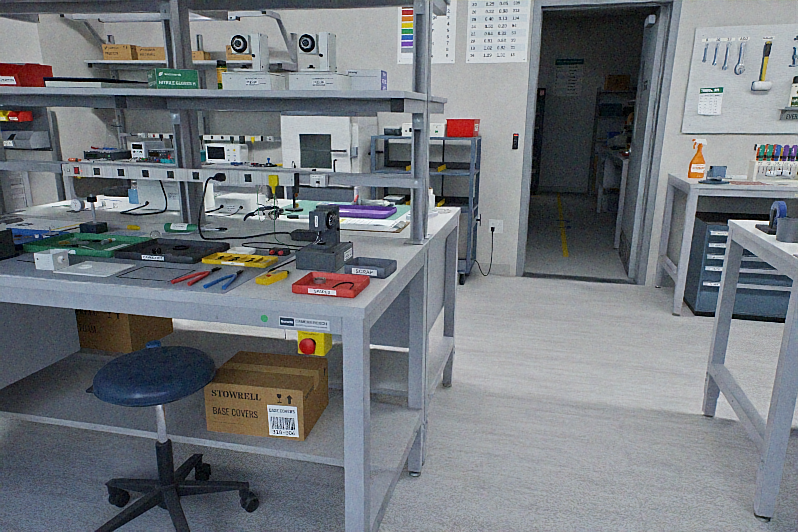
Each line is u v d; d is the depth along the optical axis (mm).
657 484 2177
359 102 1826
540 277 4916
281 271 1521
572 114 10171
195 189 2189
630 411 2706
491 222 4892
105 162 2314
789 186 3647
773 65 4140
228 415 1925
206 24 5061
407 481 2169
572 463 2296
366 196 4709
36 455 2326
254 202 2490
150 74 1865
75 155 5060
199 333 2814
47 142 4825
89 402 2145
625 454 2363
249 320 1384
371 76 2082
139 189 2553
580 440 2458
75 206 2048
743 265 3842
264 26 4945
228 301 1377
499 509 2023
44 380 2318
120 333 2557
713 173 3712
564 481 2183
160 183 2457
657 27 4464
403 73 4767
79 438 2444
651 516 2005
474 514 1997
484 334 3627
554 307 4156
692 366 3205
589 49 9862
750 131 4270
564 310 4095
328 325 1337
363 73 2084
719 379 2457
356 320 1316
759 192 3697
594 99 10031
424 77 1833
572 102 10124
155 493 1865
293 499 2064
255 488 2123
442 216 2486
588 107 10084
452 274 2758
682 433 2528
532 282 4775
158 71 1760
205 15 2201
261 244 1916
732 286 2480
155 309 1440
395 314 2296
